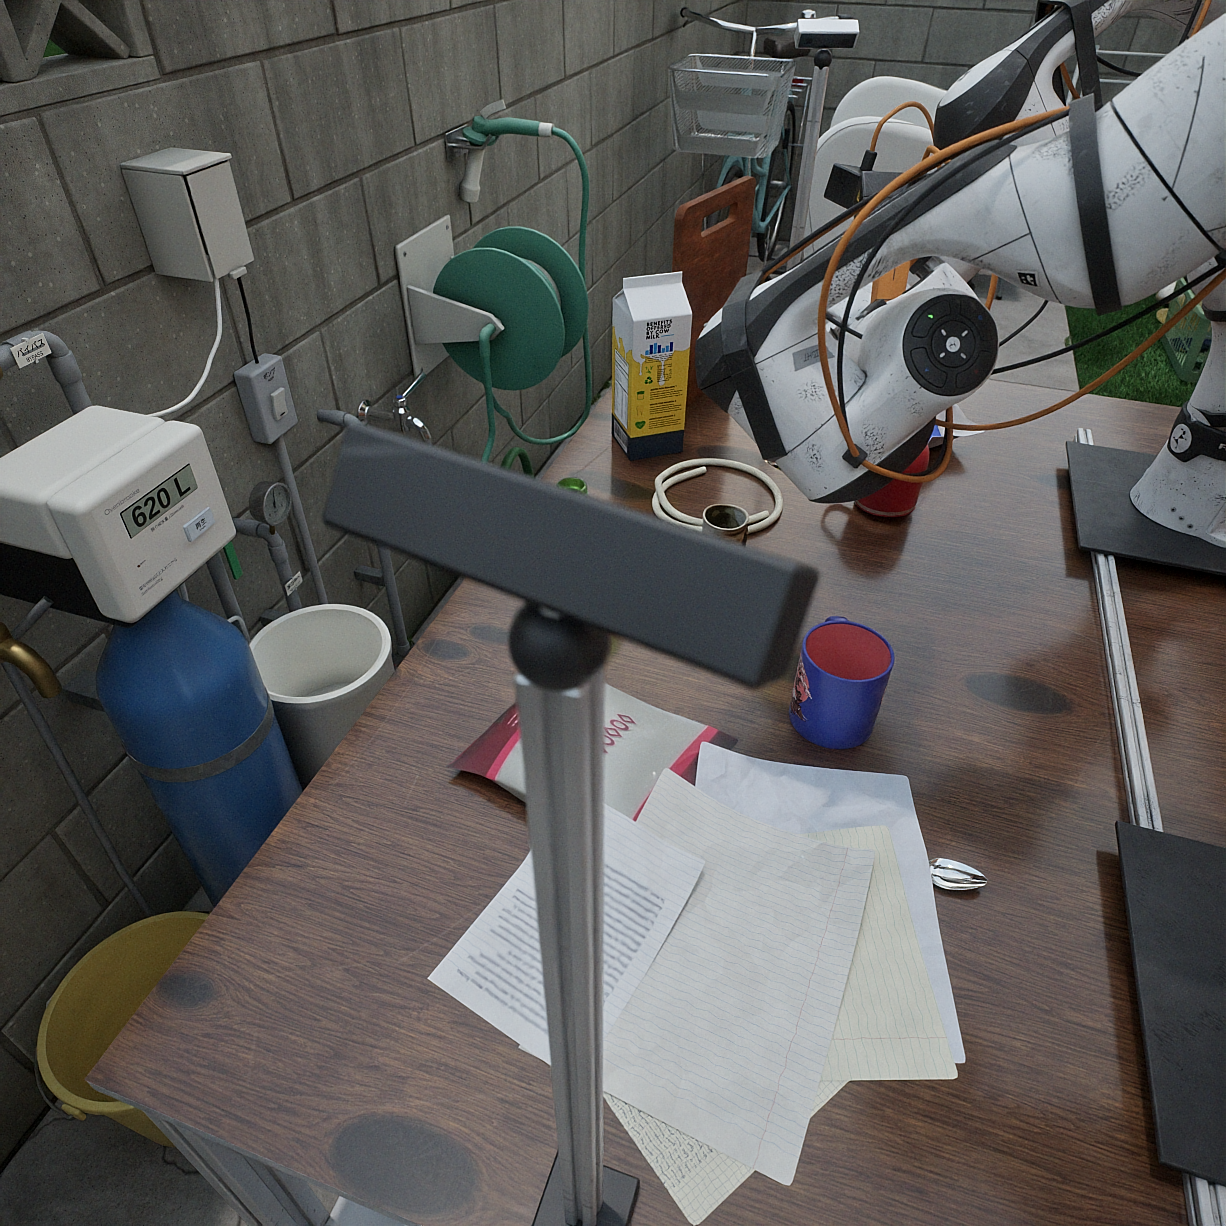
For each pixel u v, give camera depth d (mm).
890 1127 617
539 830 276
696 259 1291
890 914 740
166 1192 1192
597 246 2722
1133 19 3438
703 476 1289
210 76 1151
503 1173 592
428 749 880
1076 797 842
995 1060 653
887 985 694
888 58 3775
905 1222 573
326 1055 651
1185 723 918
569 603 195
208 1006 678
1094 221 483
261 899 749
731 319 622
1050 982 699
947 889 763
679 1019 671
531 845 283
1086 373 3243
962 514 1218
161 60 1075
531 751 250
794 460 656
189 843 1145
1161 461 1154
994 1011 681
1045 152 503
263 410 1342
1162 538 1132
